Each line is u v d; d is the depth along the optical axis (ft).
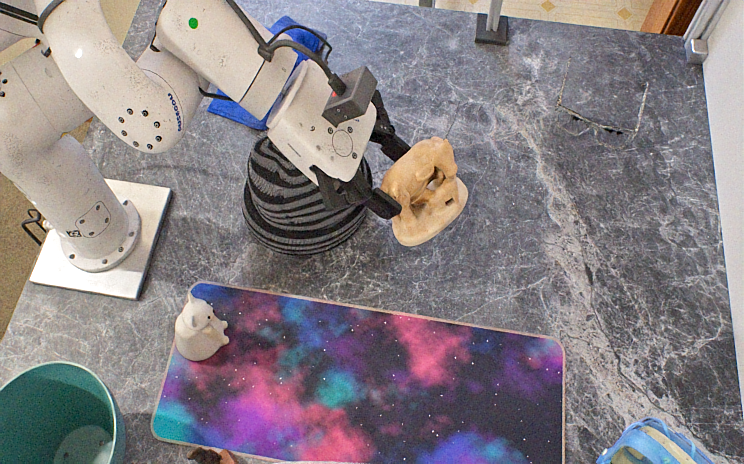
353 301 3.032
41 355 2.941
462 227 3.197
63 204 2.671
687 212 3.209
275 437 2.751
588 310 2.989
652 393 2.812
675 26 4.798
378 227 3.206
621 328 2.947
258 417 2.791
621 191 3.271
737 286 2.938
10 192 6.828
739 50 3.190
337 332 2.957
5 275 6.394
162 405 2.822
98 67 1.829
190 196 3.307
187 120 2.036
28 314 3.032
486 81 3.606
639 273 3.067
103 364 2.917
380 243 3.166
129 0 5.553
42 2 1.840
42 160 2.468
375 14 3.850
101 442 2.763
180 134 2.014
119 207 3.054
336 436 2.748
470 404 2.798
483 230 3.187
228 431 2.766
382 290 3.054
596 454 2.702
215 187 3.328
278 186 2.759
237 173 3.364
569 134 3.434
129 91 1.870
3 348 2.960
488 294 3.034
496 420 2.766
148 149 2.000
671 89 3.555
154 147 1.991
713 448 2.704
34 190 2.548
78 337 2.977
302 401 2.818
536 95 3.555
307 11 3.871
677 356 2.883
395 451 2.716
